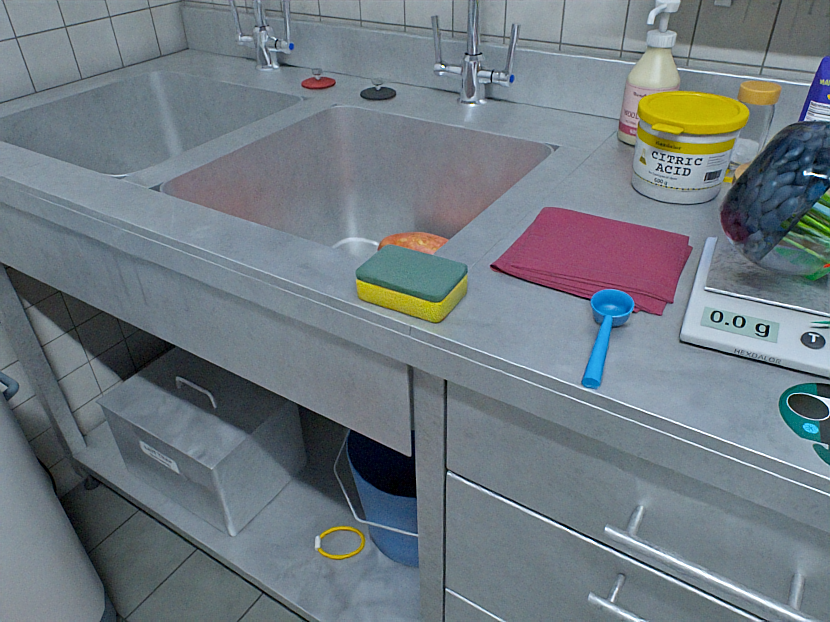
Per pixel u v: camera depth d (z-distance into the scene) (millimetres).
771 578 541
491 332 590
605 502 604
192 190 930
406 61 1194
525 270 662
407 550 1210
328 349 713
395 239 1127
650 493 567
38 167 937
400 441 727
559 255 680
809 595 528
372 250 1235
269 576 1244
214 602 1341
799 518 474
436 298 585
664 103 784
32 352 1344
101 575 1398
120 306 946
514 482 662
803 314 559
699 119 736
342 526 1322
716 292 590
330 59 1286
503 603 792
